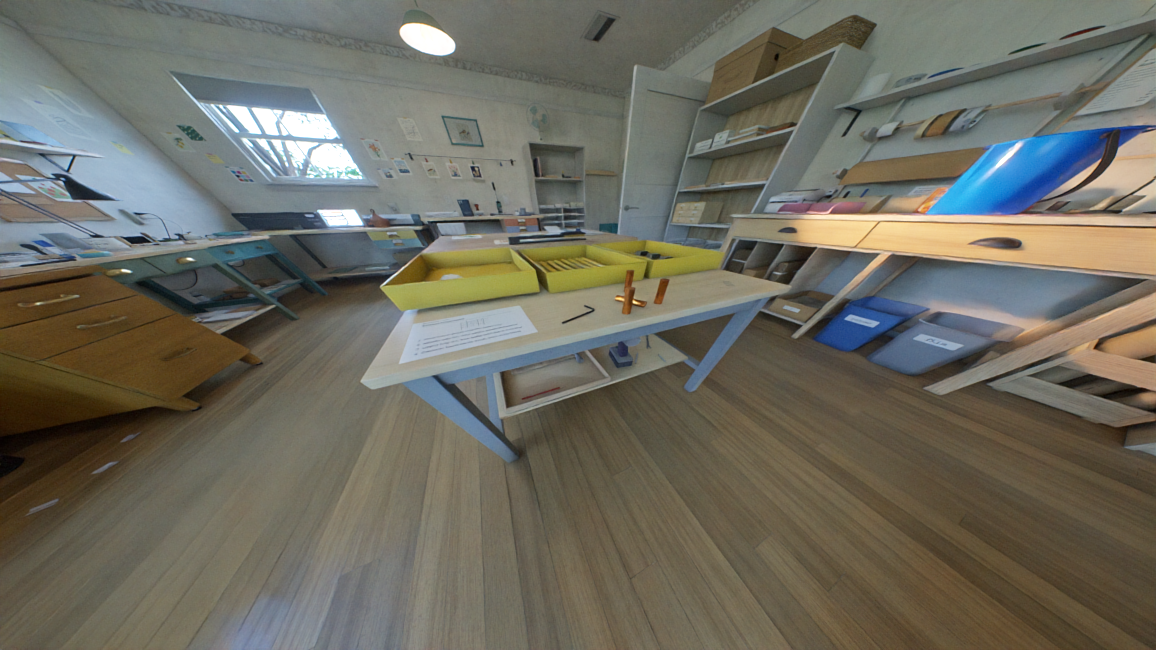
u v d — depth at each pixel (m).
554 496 0.646
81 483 0.696
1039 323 0.997
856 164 1.219
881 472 0.692
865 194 1.306
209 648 0.427
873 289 1.359
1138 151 0.752
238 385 1.087
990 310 1.088
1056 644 0.418
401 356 0.309
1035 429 0.816
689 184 2.066
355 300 2.128
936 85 0.973
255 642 0.433
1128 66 0.727
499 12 1.523
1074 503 0.614
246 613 0.464
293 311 1.908
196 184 1.924
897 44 1.069
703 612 0.457
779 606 0.463
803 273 1.338
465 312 0.441
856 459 0.728
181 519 0.610
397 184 2.427
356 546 0.555
